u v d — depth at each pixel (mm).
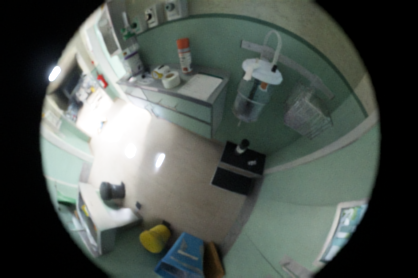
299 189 333
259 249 276
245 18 149
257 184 889
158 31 264
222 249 591
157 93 475
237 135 886
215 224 849
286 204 367
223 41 274
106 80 1105
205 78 429
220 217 889
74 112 1754
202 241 713
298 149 475
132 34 192
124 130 1370
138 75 518
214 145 1263
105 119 1523
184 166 1147
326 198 138
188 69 415
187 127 713
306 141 412
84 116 1762
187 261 322
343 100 119
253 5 86
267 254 199
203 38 285
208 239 753
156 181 1052
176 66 472
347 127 110
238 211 914
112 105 1727
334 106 182
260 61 228
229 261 356
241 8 114
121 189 879
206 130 611
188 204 954
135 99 712
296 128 278
